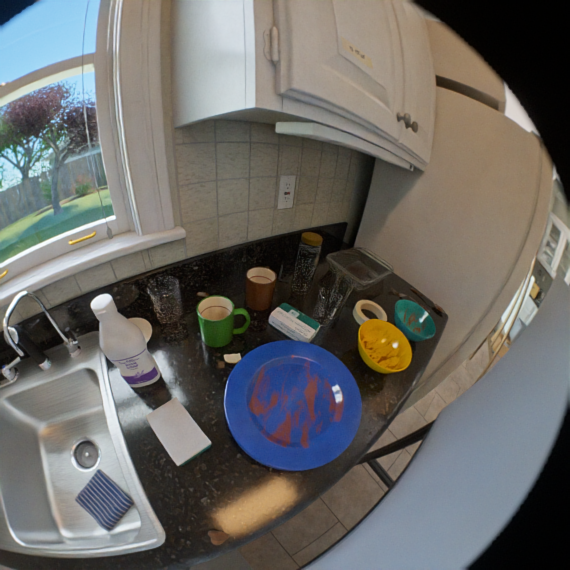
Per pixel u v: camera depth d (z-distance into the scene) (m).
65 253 0.458
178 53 0.208
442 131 0.289
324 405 0.346
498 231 0.259
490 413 0.159
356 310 0.544
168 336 0.521
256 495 0.262
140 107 0.290
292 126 0.254
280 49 0.112
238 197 0.555
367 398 0.375
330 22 0.074
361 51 0.111
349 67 0.136
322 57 0.123
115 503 0.335
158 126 0.332
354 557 0.150
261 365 0.409
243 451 0.323
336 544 0.240
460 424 0.255
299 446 0.289
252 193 0.567
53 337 0.489
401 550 0.088
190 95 0.252
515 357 0.152
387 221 0.689
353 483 0.811
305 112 0.190
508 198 0.171
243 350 0.489
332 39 0.098
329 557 0.197
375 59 0.122
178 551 0.180
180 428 0.329
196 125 0.376
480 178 0.250
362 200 0.854
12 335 0.311
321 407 0.344
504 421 0.099
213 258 0.627
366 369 0.429
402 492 0.254
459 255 0.444
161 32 0.175
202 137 0.402
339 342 0.494
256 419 0.336
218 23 0.108
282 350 0.431
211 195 0.514
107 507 0.323
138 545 0.177
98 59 0.191
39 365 0.410
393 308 0.579
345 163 0.649
